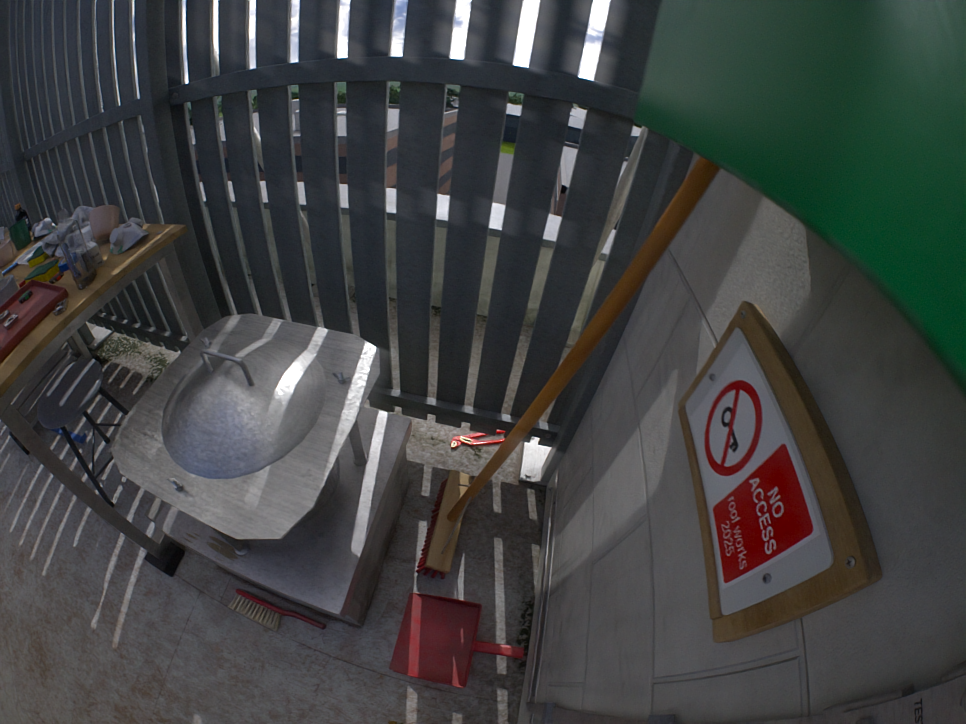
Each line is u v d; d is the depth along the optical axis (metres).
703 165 0.316
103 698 0.411
